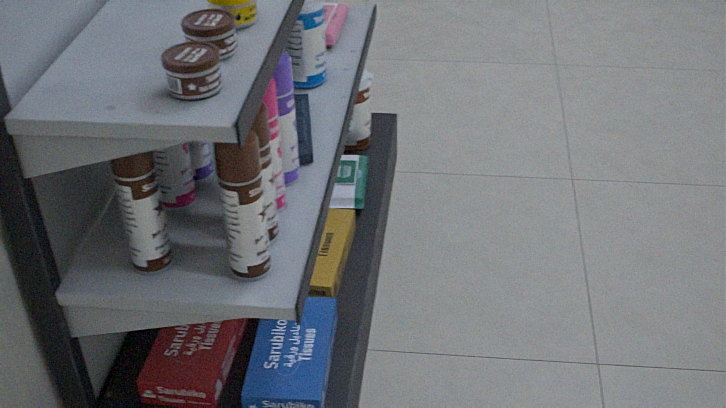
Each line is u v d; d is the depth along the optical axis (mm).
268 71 1124
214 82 1039
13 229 1111
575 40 2674
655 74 2481
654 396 1507
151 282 1188
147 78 1091
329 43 1741
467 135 2232
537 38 2691
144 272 1198
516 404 1502
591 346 1611
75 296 1173
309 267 1209
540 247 1853
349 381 1395
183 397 1343
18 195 1077
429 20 2820
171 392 1341
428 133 2245
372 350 1618
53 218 1200
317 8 1550
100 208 1359
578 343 1618
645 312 1681
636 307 1693
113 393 1385
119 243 1260
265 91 1112
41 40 1140
